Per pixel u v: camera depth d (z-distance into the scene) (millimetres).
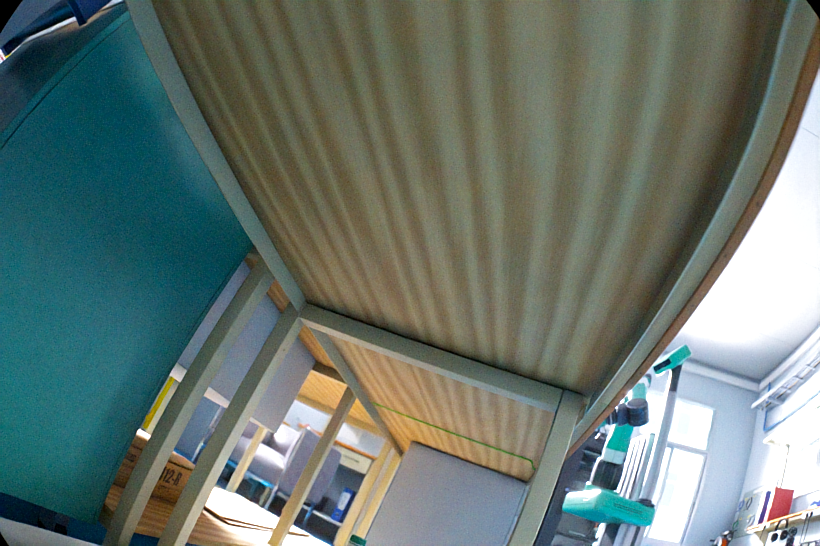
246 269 1124
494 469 1688
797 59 196
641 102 309
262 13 372
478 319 710
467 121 401
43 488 495
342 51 384
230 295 1093
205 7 383
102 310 604
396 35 350
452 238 562
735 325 3708
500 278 592
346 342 1075
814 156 1988
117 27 455
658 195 374
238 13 380
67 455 559
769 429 3534
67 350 548
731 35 220
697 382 4333
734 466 3758
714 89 265
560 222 460
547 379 794
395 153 475
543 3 277
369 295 800
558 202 438
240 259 897
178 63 472
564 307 586
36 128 399
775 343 3595
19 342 452
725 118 279
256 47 414
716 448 3914
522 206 465
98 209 551
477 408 1098
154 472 715
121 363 663
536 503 693
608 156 366
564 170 401
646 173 362
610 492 1600
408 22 334
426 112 411
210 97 509
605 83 310
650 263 449
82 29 488
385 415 1603
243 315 872
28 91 394
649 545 3533
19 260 433
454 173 465
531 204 457
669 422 1592
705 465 3849
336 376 1598
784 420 3247
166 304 737
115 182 566
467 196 487
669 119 308
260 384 867
